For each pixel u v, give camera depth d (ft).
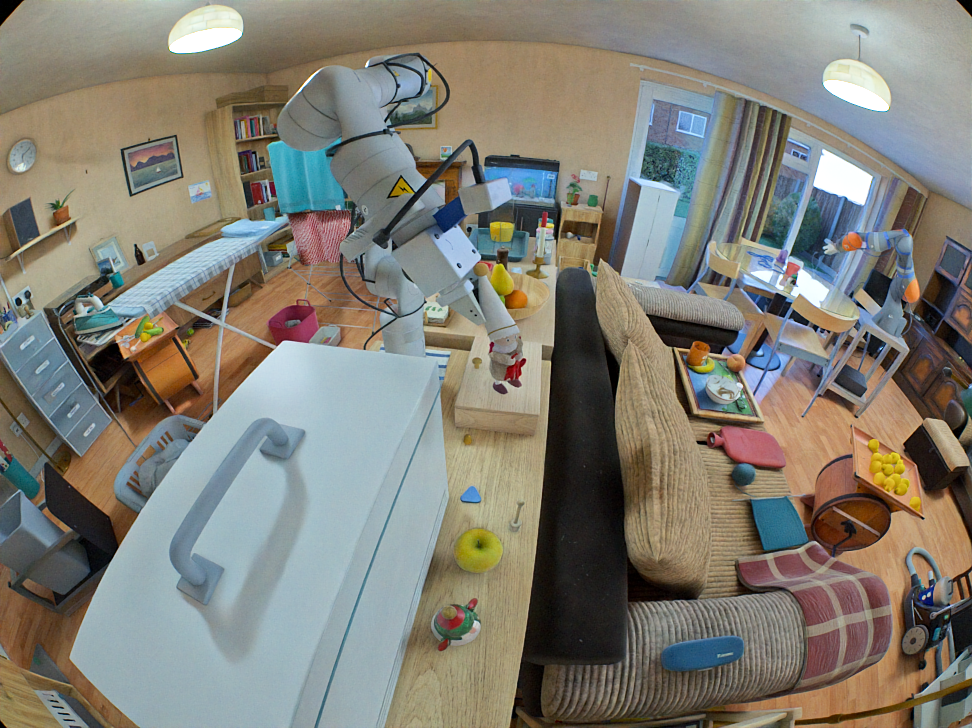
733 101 6.213
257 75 6.927
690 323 5.009
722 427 3.801
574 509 2.053
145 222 5.674
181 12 1.708
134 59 2.354
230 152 6.814
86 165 3.339
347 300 8.580
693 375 4.399
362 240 0.905
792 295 5.224
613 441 2.497
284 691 0.419
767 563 2.345
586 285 4.621
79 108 2.322
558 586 1.685
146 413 5.173
